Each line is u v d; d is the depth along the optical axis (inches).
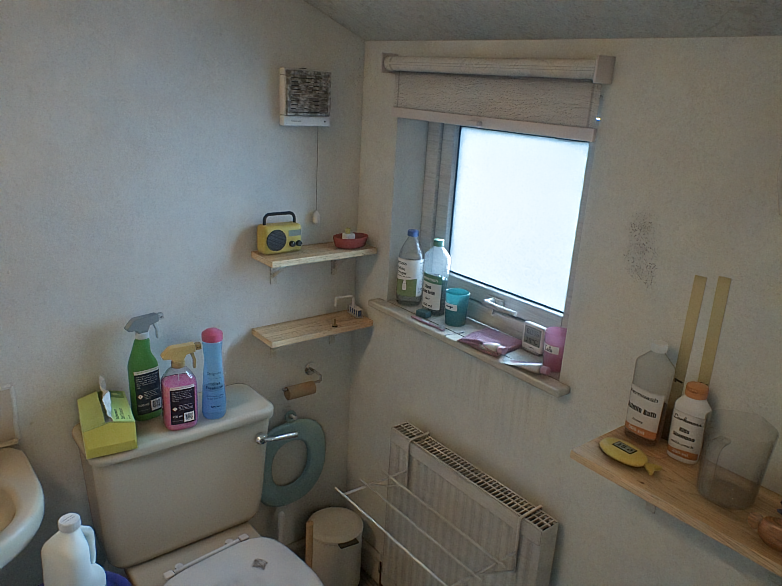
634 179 54.95
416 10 64.22
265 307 81.86
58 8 59.51
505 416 70.96
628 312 57.29
